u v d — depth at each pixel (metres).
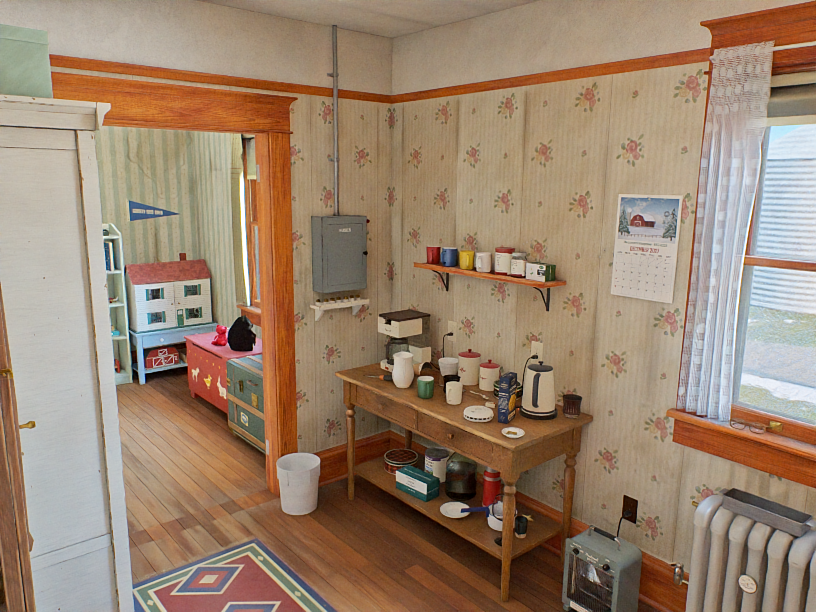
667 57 2.450
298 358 3.618
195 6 2.951
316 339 3.677
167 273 5.769
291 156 3.390
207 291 5.982
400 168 3.771
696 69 2.393
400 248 3.860
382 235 3.869
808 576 2.134
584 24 2.730
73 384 1.778
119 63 2.759
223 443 4.430
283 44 3.261
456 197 3.443
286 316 3.500
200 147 5.929
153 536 3.269
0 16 2.484
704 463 2.552
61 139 1.661
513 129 3.091
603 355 2.853
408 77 3.623
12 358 1.672
